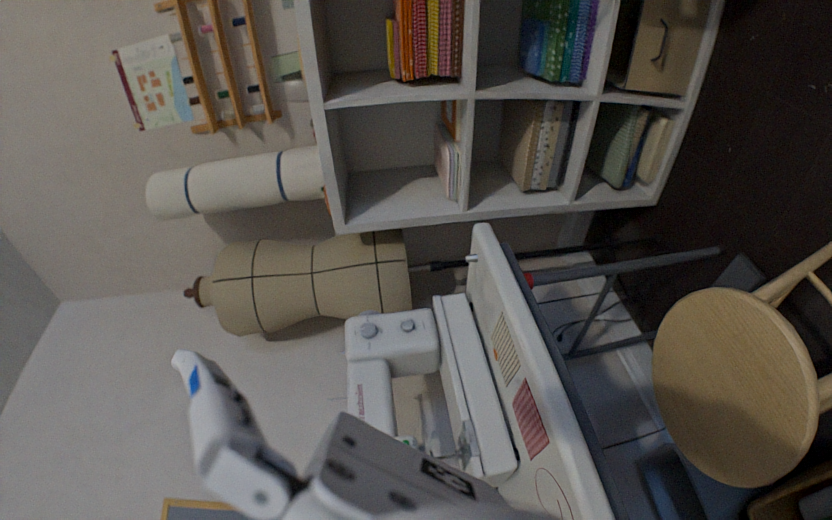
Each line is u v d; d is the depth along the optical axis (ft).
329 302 3.399
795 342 0.926
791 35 1.503
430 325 2.441
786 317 1.940
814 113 1.513
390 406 2.049
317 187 3.128
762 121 1.964
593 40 2.357
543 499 1.375
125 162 3.112
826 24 1.227
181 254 4.120
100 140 2.860
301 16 1.838
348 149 3.534
